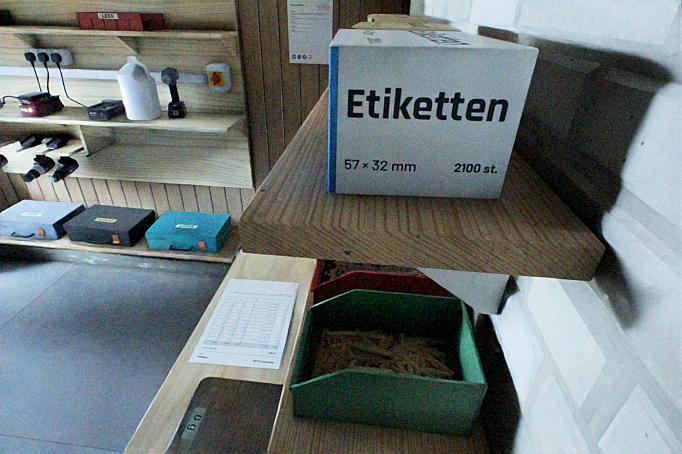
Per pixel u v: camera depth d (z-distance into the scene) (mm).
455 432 334
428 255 204
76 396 1731
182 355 858
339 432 338
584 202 218
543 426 245
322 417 347
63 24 1817
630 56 191
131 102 1748
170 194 2254
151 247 2065
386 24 439
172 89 1776
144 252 2055
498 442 326
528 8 319
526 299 285
